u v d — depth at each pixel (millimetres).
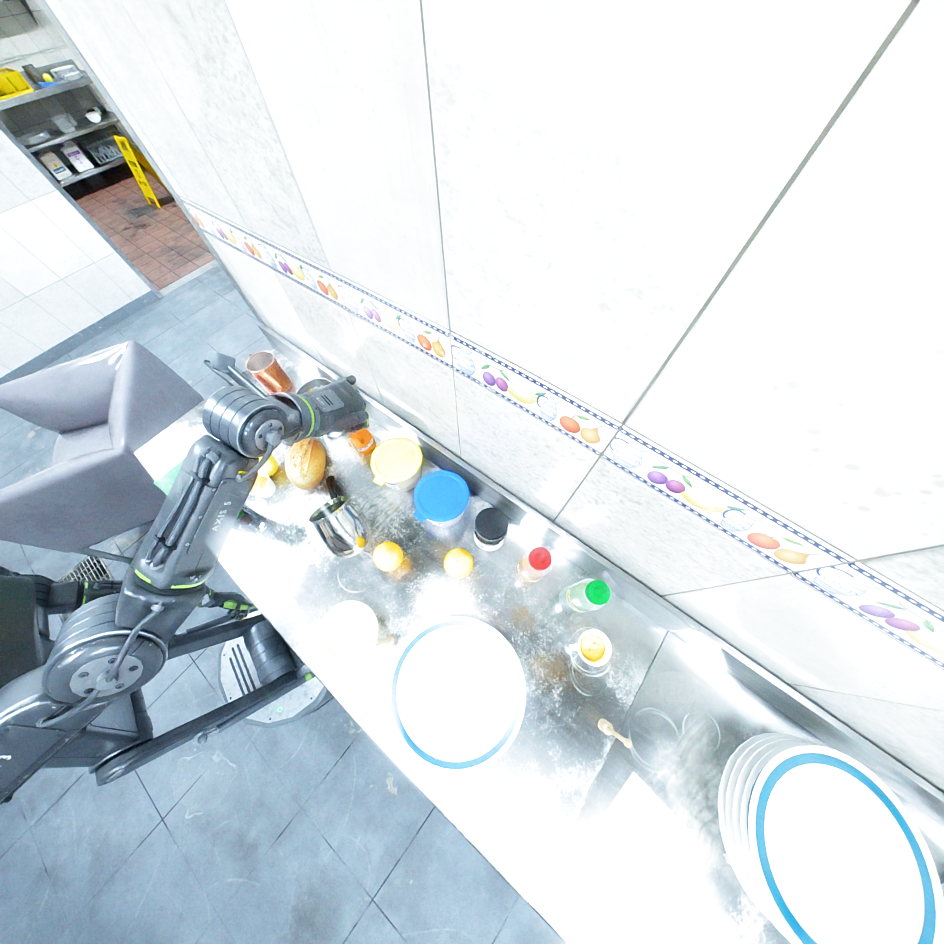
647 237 203
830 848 417
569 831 491
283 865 1069
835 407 200
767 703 558
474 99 204
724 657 541
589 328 283
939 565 224
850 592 297
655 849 475
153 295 2614
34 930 989
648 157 173
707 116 147
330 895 1032
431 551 713
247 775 1192
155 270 2880
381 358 613
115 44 399
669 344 246
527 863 474
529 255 267
